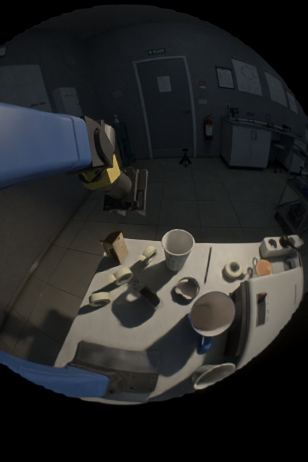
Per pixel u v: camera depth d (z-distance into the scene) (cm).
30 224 132.4
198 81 178.9
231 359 9.7
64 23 69.6
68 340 25.1
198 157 273.2
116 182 25.6
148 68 189.2
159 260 41.3
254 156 177.9
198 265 36.6
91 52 181.0
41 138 8.5
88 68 196.3
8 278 99.5
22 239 121.8
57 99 141.7
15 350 52.9
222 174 205.1
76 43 142.8
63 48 123.5
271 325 9.2
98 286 38.1
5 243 103.0
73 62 155.9
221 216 139.7
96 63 198.6
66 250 148.7
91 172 21.6
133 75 205.2
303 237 71.5
